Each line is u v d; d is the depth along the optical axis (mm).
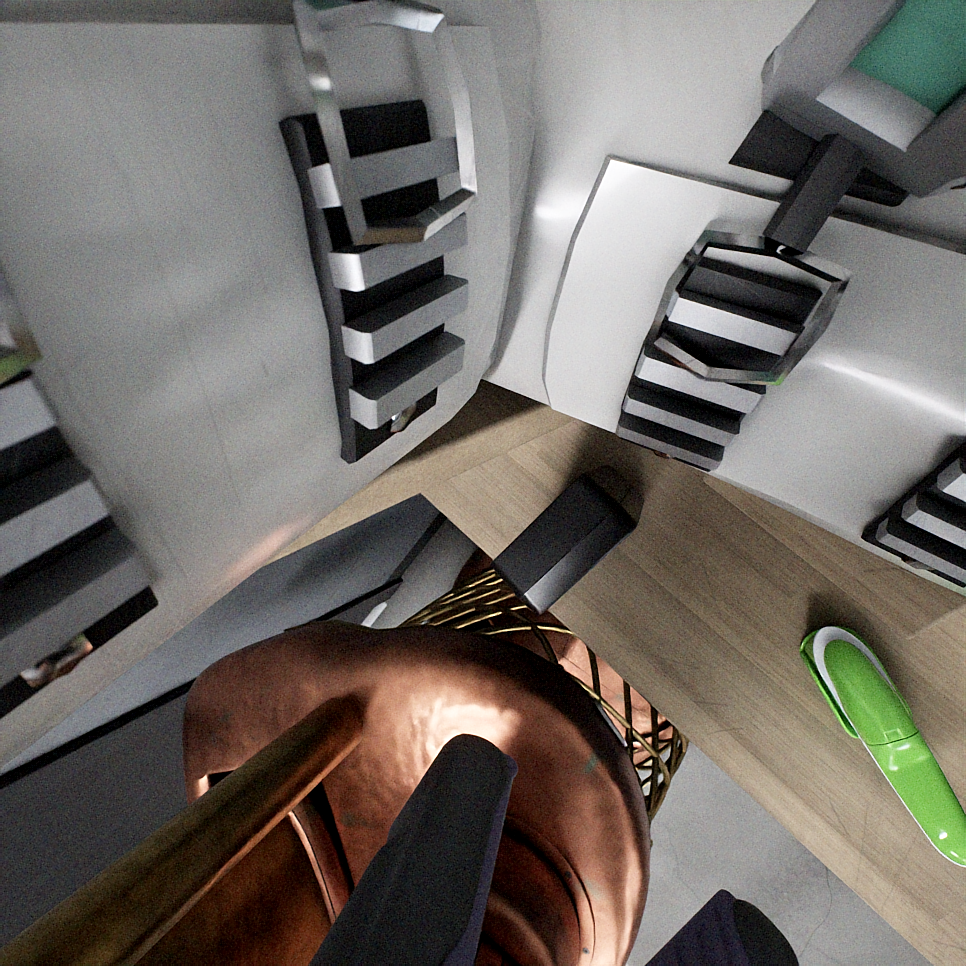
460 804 77
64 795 716
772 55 73
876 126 65
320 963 60
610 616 335
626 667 334
